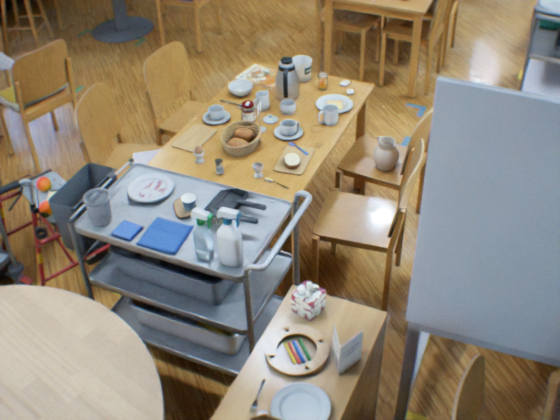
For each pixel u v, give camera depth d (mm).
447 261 2325
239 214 2468
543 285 2230
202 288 2820
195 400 3166
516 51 5950
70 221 2796
